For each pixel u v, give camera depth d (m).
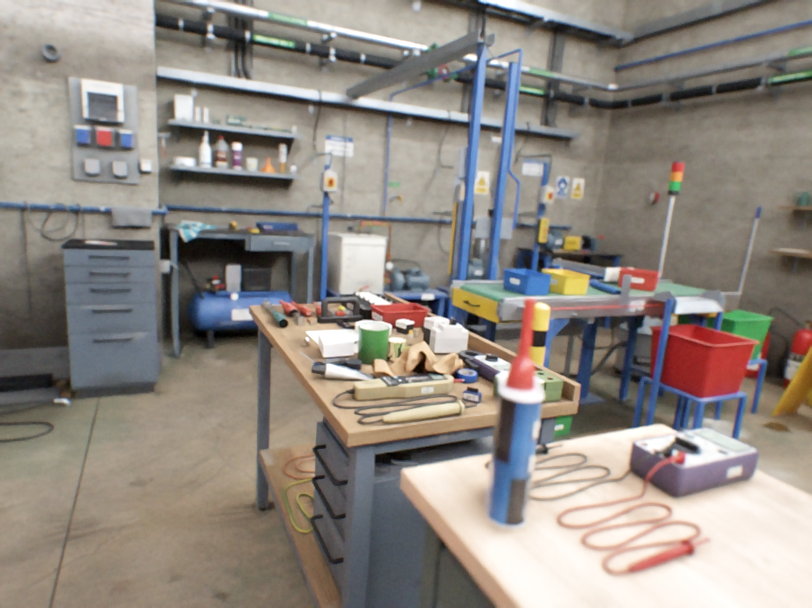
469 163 2.812
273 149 4.321
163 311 4.223
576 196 5.772
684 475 0.724
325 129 4.467
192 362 3.675
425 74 4.743
